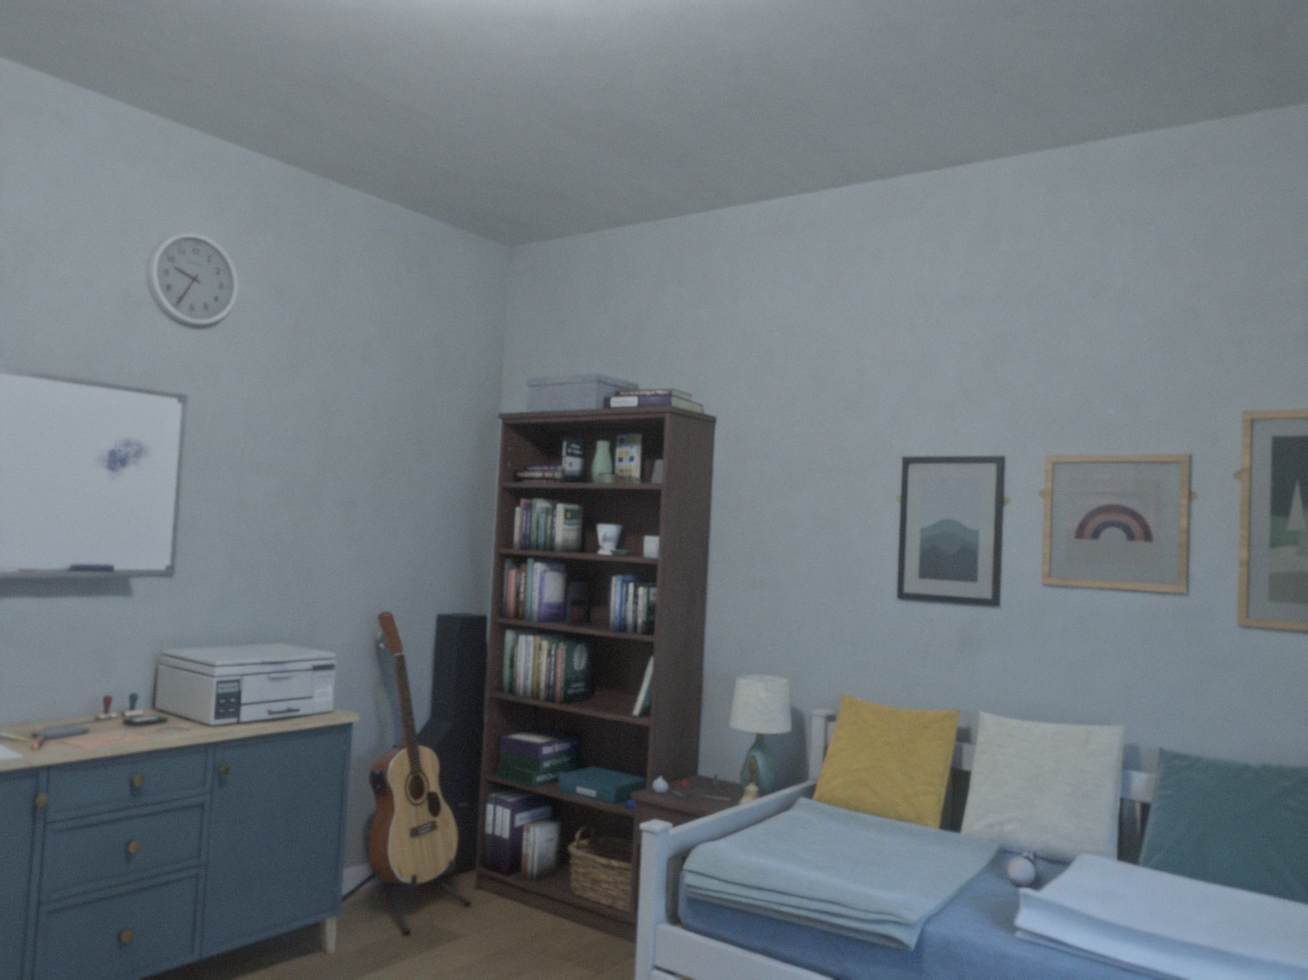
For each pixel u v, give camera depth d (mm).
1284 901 2372
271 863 3179
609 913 3652
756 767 3403
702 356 3960
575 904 3747
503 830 3999
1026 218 3251
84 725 3002
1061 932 2216
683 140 3300
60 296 3082
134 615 3275
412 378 4187
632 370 4162
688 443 3747
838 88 2870
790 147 3313
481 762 4308
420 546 4233
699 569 3817
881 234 3546
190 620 3428
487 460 4539
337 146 3506
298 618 3766
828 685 3548
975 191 3357
